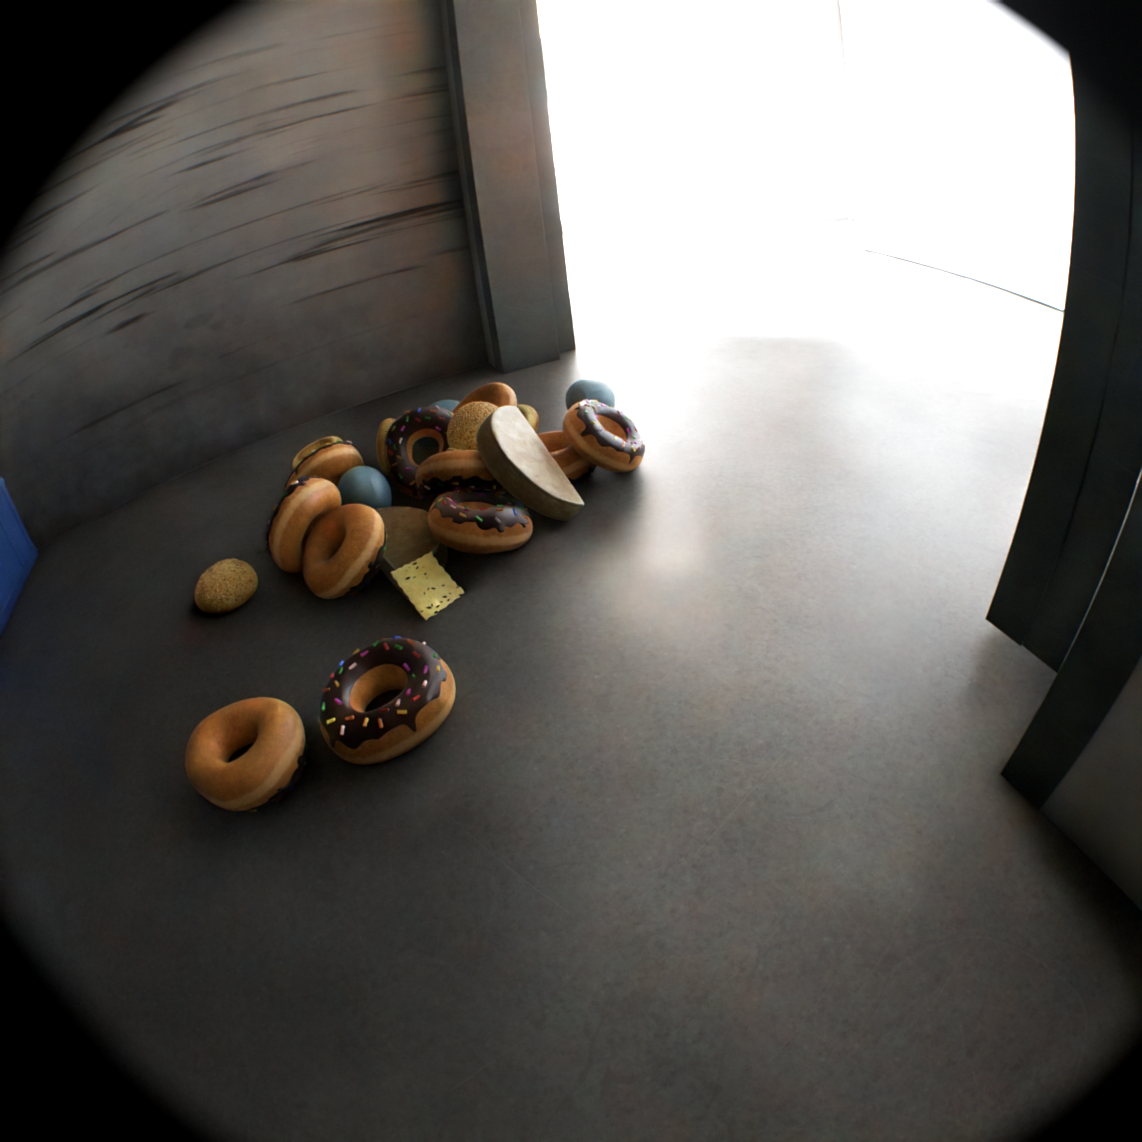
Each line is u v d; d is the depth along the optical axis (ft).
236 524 2.250
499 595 1.744
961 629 1.477
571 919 1.008
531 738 1.347
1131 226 0.685
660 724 1.351
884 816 1.103
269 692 1.499
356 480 2.014
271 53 1.770
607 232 7.799
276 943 0.947
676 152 7.461
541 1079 0.764
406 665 1.378
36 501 2.306
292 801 1.226
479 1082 0.757
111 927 0.905
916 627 1.502
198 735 1.225
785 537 1.850
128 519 2.477
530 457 1.917
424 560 1.749
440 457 1.872
